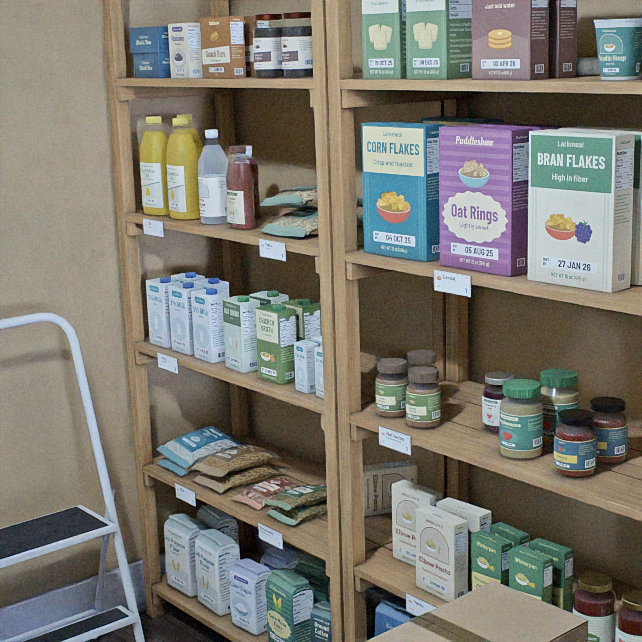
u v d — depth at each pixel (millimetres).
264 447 3675
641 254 2197
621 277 2167
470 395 2852
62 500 3490
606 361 2664
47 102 3261
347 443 2754
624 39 2049
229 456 3360
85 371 3472
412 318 3138
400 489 2804
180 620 3639
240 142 3598
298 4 3277
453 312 2923
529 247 2274
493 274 2357
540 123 2693
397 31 2455
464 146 2357
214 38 2950
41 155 3275
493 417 2565
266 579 3296
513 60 2224
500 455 2439
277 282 3574
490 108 2801
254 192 3167
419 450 3206
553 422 2459
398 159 2513
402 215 2533
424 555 2668
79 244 3394
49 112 3270
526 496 2927
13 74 3185
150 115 3476
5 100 3182
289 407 3637
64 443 3464
